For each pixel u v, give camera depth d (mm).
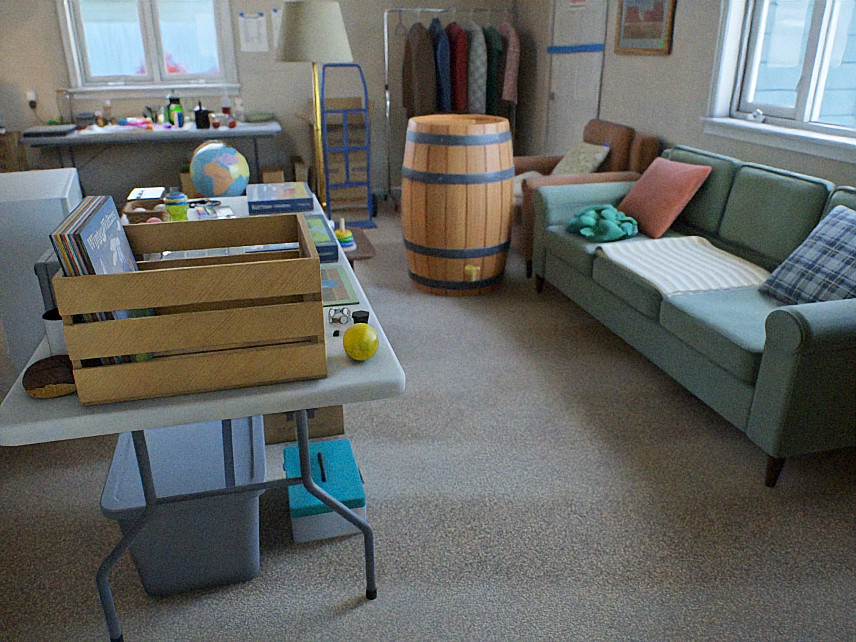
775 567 1861
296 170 5530
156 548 1692
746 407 2241
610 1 4434
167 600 1759
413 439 2475
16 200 2735
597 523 2040
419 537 1985
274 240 1543
